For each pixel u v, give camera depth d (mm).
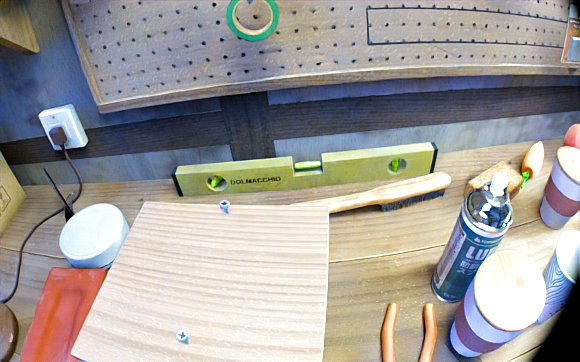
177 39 427
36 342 278
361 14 382
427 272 348
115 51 442
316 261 207
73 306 334
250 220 250
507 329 166
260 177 523
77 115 549
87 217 444
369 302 339
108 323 187
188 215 266
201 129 549
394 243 400
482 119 478
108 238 403
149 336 177
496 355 217
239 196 542
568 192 266
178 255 232
